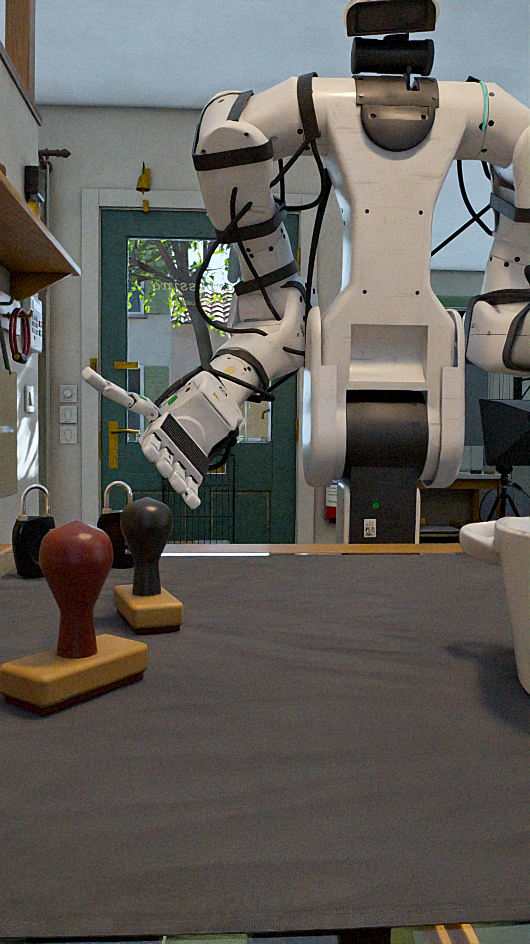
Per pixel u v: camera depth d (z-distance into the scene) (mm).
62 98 3361
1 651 378
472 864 192
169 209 3490
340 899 177
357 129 970
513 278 1082
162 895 178
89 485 3518
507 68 3038
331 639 408
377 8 938
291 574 596
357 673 350
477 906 175
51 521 575
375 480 1049
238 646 393
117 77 3159
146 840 203
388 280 1005
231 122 961
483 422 5300
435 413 1035
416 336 1039
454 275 6865
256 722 289
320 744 269
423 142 974
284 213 1117
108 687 319
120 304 3502
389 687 330
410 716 296
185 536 3593
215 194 1025
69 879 184
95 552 307
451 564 647
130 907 174
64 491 3528
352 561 659
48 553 305
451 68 3049
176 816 216
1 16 2675
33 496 2414
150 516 425
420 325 1017
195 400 854
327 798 228
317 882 184
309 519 3595
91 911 172
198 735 276
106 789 232
